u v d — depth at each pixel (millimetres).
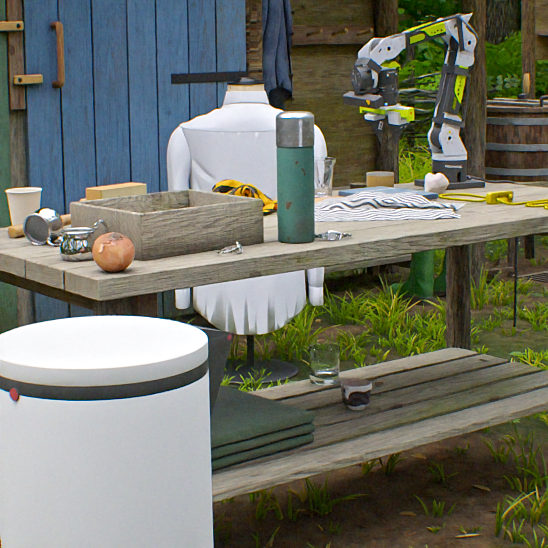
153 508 1967
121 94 4624
